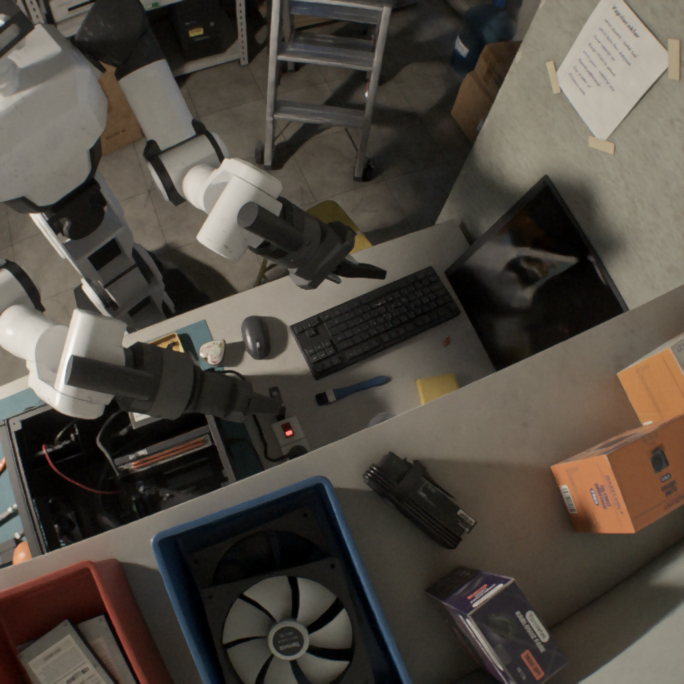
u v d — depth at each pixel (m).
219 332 1.143
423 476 0.488
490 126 1.028
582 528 0.484
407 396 1.132
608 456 0.420
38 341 0.608
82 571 0.434
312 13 1.921
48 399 0.573
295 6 1.929
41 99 0.675
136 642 0.395
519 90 0.894
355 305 1.167
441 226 1.270
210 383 0.647
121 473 0.878
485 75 2.108
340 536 0.458
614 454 0.421
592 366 0.558
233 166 0.670
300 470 0.501
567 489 0.496
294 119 2.035
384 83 2.501
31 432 0.955
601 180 0.800
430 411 0.529
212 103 2.382
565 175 0.880
